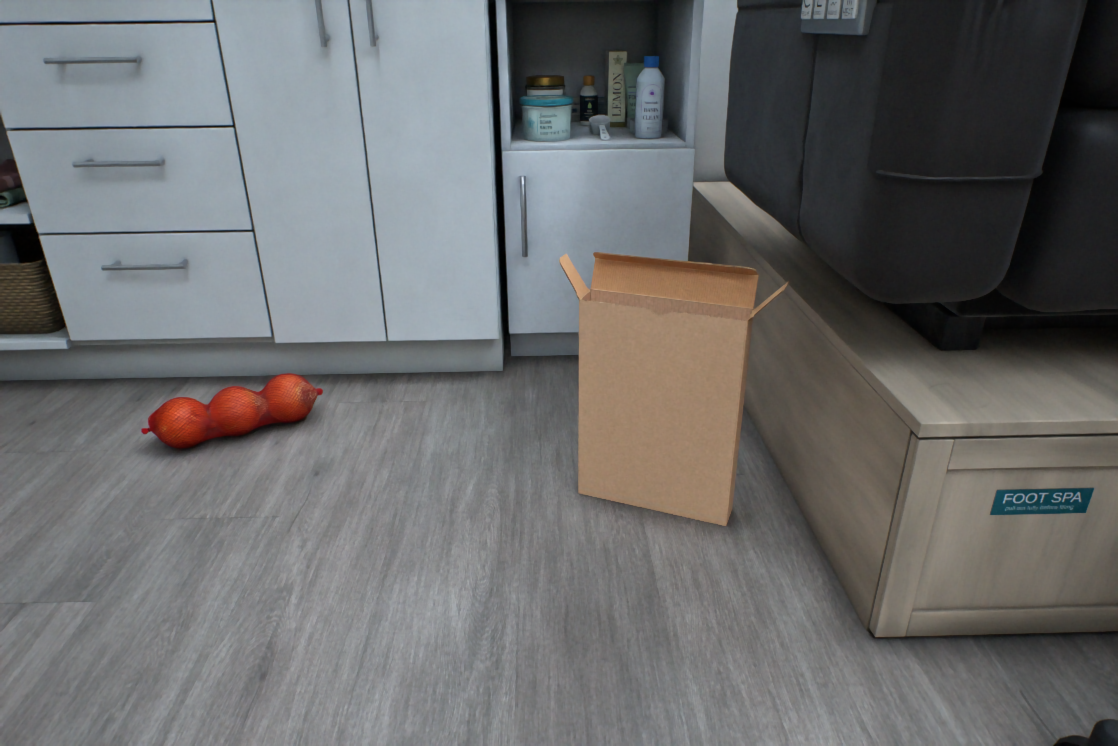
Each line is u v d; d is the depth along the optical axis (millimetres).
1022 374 897
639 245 1554
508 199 1508
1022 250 801
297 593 1015
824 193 887
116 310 1500
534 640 933
